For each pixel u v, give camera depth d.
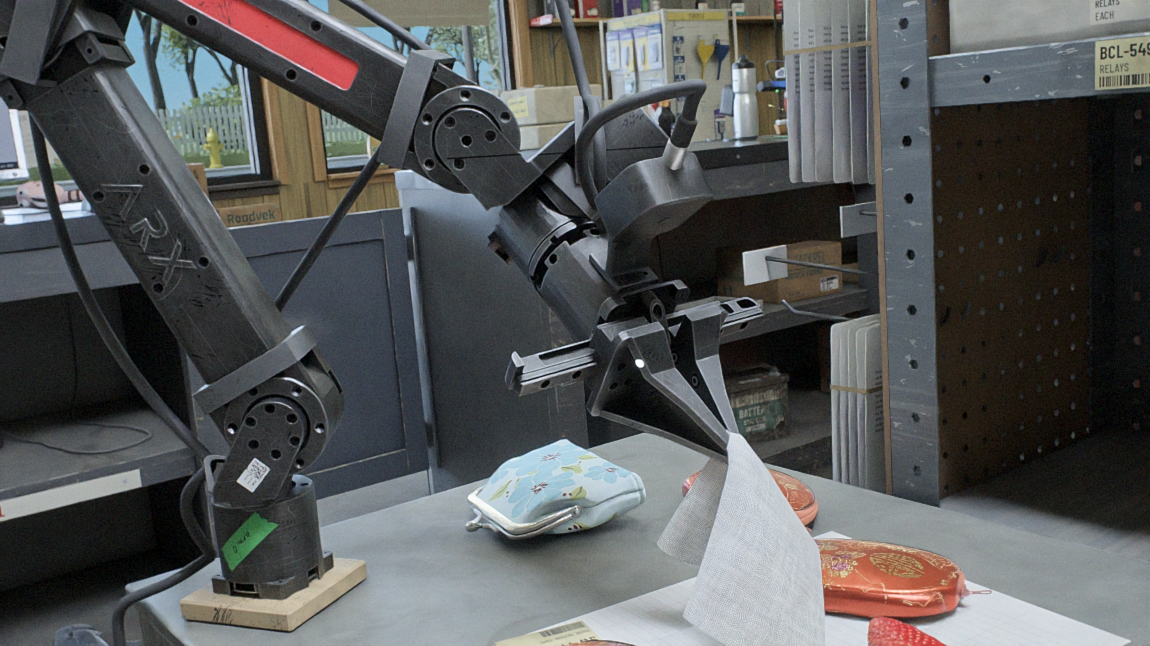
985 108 0.842
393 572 0.735
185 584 0.743
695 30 6.627
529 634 0.623
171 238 0.641
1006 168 0.866
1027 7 0.681
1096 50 0.647
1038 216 0.898
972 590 0.639
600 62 7.646
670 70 6.539
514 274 2.901
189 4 0.621
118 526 2.903
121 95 0.634
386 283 3.252
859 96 0.861
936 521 0.747
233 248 0.678
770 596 0.554
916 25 0.736
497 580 0.708
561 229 0.641
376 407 3.269
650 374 0.587
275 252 3.034
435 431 3.366
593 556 0.735
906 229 0.768
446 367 3.266
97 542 2.875
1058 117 0.902
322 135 6.554
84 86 0.625
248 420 0.652
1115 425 0.992
